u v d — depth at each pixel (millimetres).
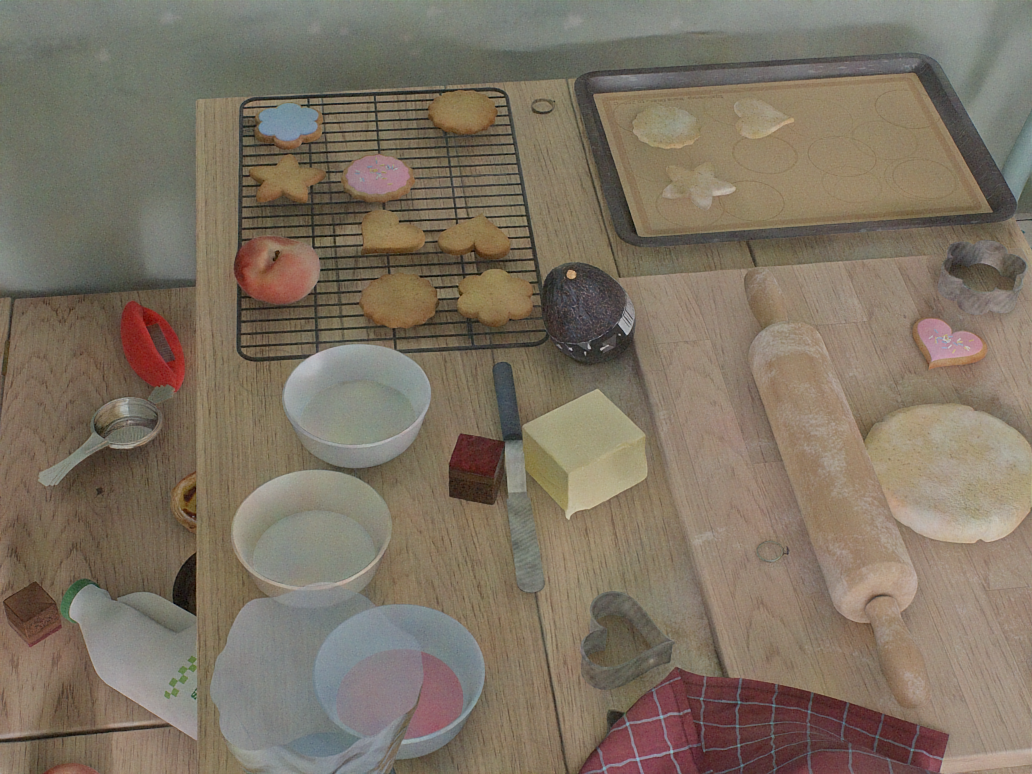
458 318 1459
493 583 1256
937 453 1302
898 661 1139
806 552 1259
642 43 1819
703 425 1349
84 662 1566
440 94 1660
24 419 1783
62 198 1860
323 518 1268
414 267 1505
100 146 1821
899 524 1281
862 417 1360
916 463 1293
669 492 1323
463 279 1453
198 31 1741
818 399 1287
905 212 1569
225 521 1292
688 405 1365
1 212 1862
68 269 1927
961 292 1448
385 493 1316
